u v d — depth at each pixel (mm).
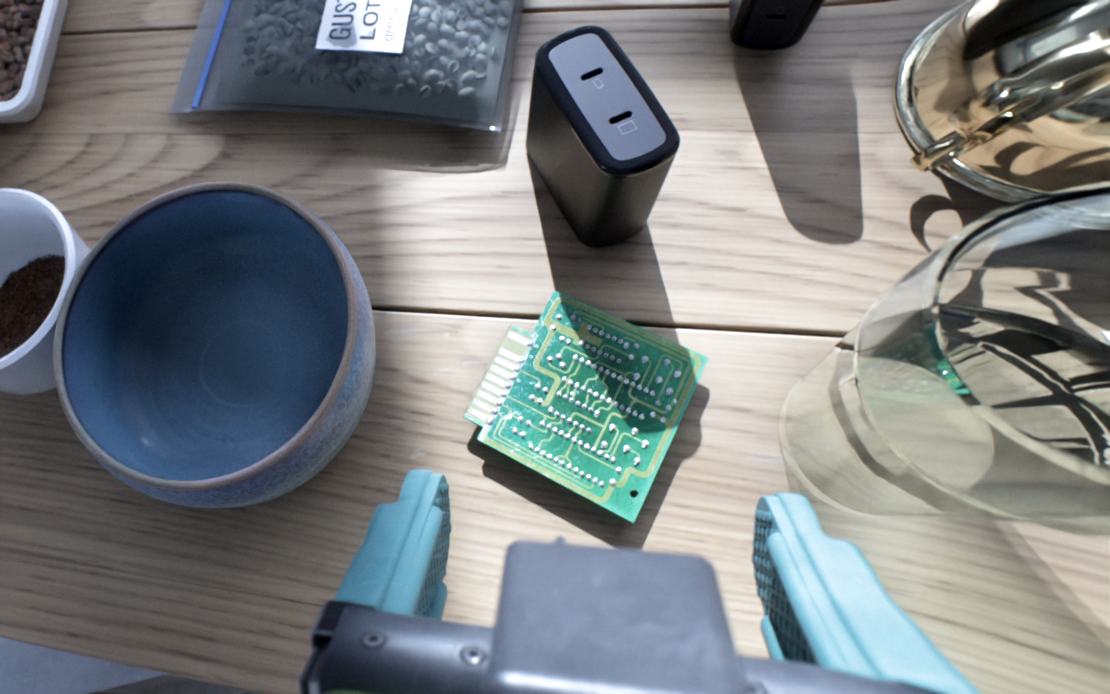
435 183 348
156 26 426
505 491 292
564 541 123
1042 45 264
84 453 341
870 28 323
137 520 324
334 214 355
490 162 345
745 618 257
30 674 1226
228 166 380
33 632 317
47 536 331
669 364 286
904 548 253
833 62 322
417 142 358
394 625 137
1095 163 267
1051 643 241
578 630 99
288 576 300
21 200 320
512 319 316
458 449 302
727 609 259
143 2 435
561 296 306
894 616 138
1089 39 237
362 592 163
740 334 292
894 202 295
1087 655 240
